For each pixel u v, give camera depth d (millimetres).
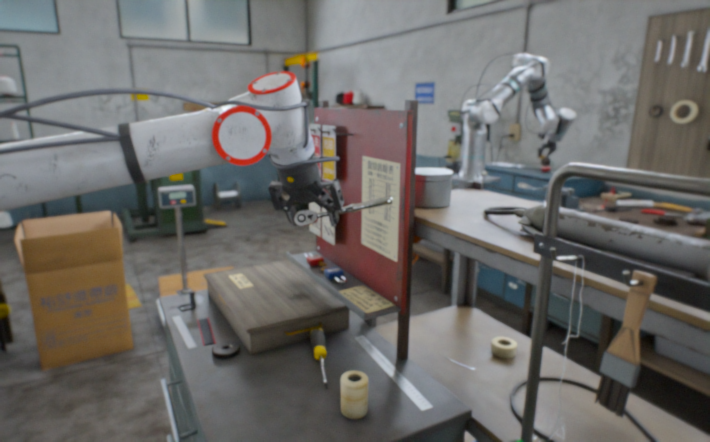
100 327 2577
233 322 1156
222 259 4223
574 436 829
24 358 2589
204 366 1004
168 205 3072
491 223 914
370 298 1027
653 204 2481
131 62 5535
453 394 910
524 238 814
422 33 4264
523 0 3250
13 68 5036
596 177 565
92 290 2515
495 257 780
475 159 2514
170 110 5868
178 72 5818
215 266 4043
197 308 1286
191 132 595
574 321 2392
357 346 1088
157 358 2601
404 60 4553
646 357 2198
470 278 1348
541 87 2622
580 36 2905
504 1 3397
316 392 915
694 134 2382
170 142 585
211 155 613
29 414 2126
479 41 3657
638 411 897
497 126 3590
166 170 600
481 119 2406
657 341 2226
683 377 2039
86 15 5242
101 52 5386
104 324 2585
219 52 5995
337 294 1038
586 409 902
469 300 1362
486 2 3575
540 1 3109
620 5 2669
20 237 2478
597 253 569
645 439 822
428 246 3753
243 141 615
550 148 2940
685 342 531
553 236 635
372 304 996
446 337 1177
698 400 2237
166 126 589
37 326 2409
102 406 2183
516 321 3040
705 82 2314
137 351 2664
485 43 3604
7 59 4995
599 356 2286
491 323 1252
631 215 2319
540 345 675
